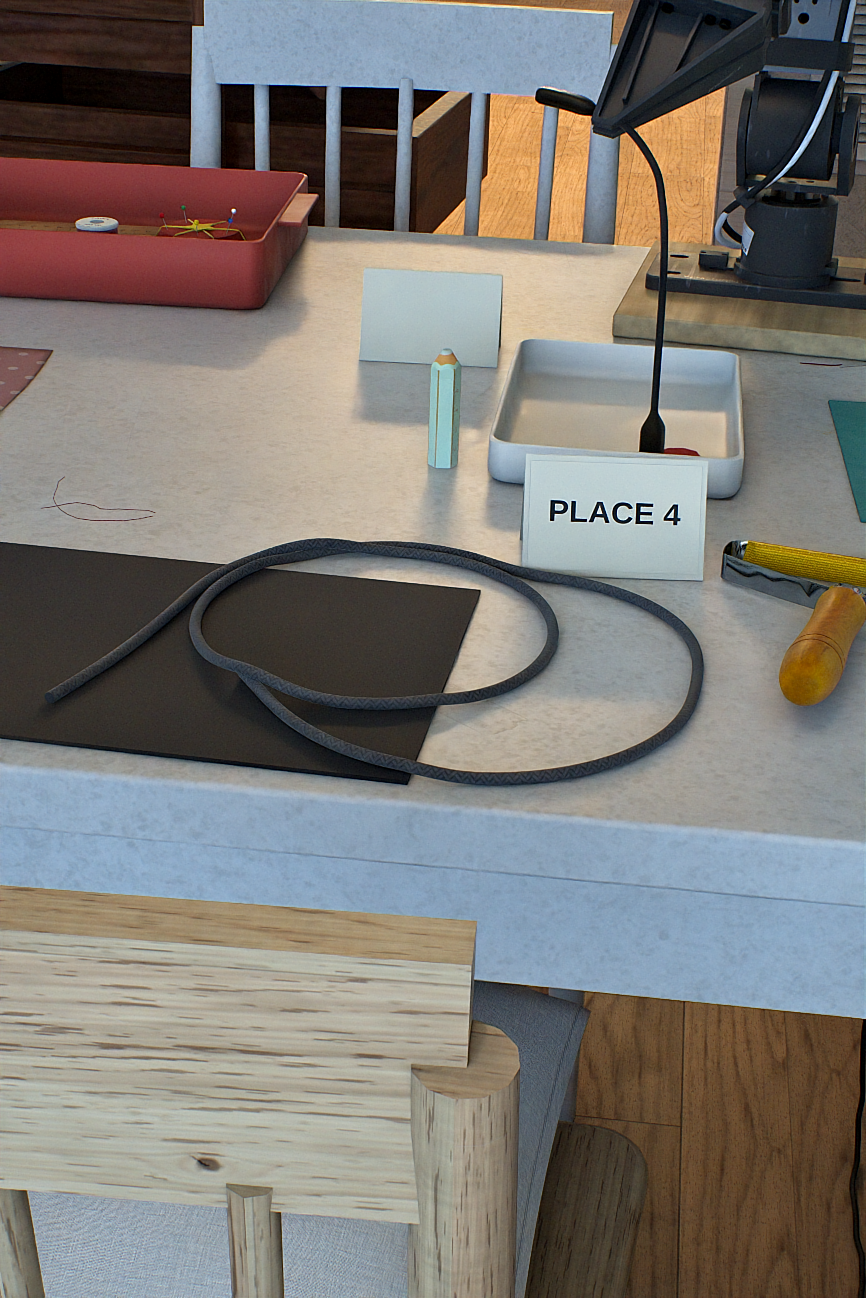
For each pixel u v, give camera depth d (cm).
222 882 85.5
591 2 806.4
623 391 123.9
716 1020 188.8
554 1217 98.2
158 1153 47.6
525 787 79.4
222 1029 45.8
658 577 98.3
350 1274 79.4
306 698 84.4
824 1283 157.9
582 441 115.4
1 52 210.0
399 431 116.8
